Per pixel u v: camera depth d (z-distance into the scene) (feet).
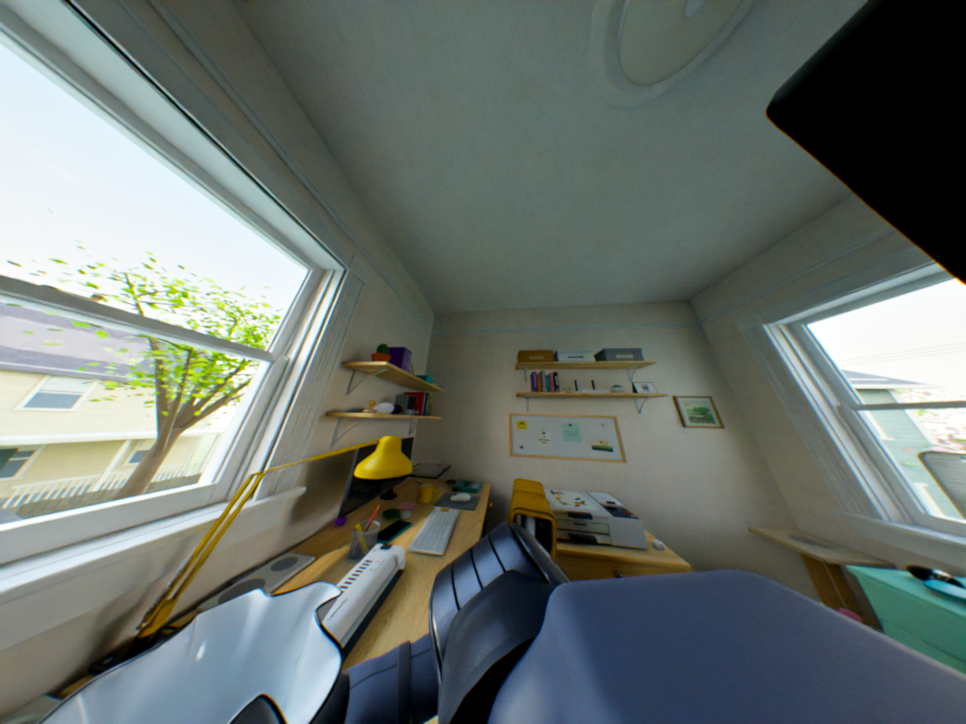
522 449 4.924
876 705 0.187
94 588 1.154
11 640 0.959
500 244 4.243
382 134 2.642
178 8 1.510
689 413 4.720
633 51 1.828
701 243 4.074
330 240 2.759
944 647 1.782
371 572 1.688
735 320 4.655
